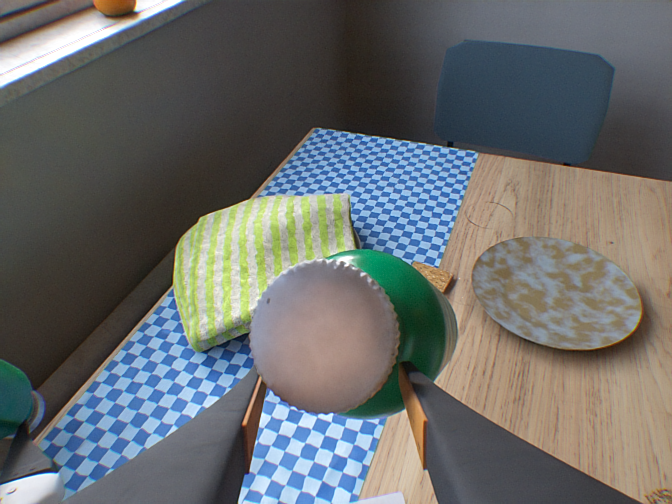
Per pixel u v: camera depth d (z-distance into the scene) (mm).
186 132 990
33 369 767
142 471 116
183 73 944
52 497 384
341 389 160
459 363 615
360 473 516
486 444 125
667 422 546
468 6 1472
